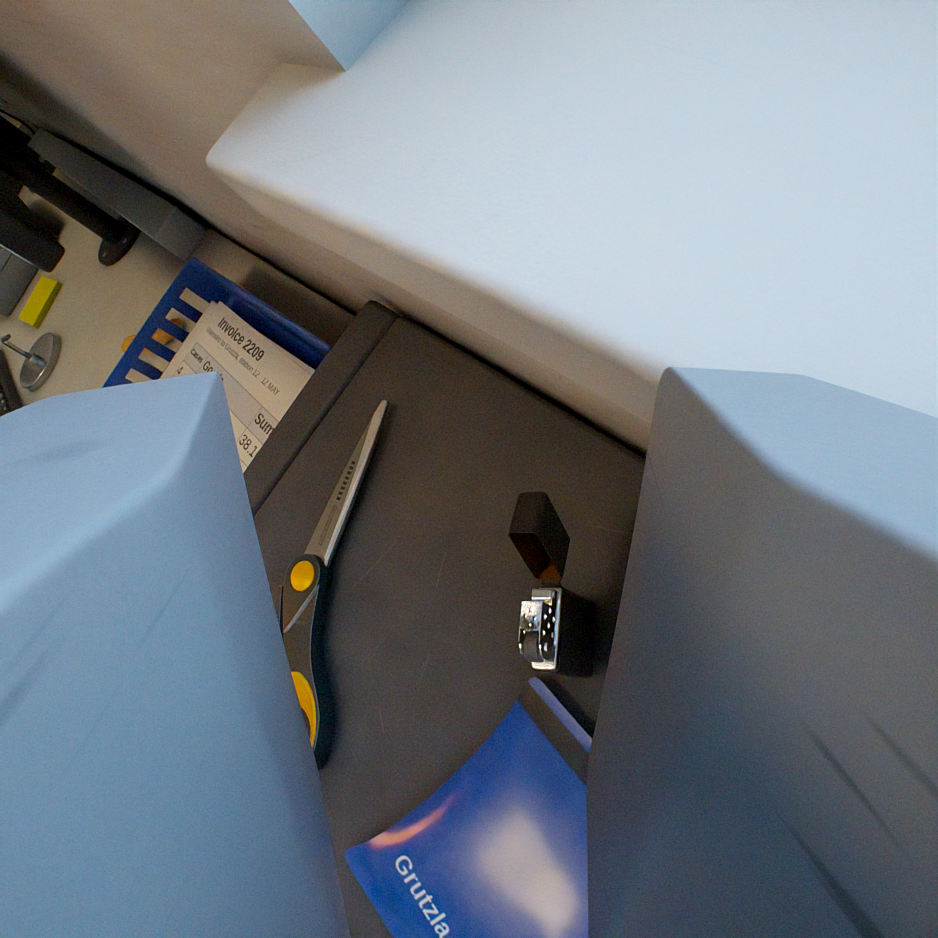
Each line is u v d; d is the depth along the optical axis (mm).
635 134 83
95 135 623
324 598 324
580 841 219
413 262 98
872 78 69
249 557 52
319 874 54
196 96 215
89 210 778
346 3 114
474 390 323
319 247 364
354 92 118
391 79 114
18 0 239
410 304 342
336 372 372
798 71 74
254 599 51
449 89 105
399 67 114
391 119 109
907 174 64
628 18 92
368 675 298
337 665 307
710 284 71
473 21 109
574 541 274
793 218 69
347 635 310
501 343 279
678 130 80
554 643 220
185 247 720
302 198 114
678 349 70
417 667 288
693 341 70
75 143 1023
